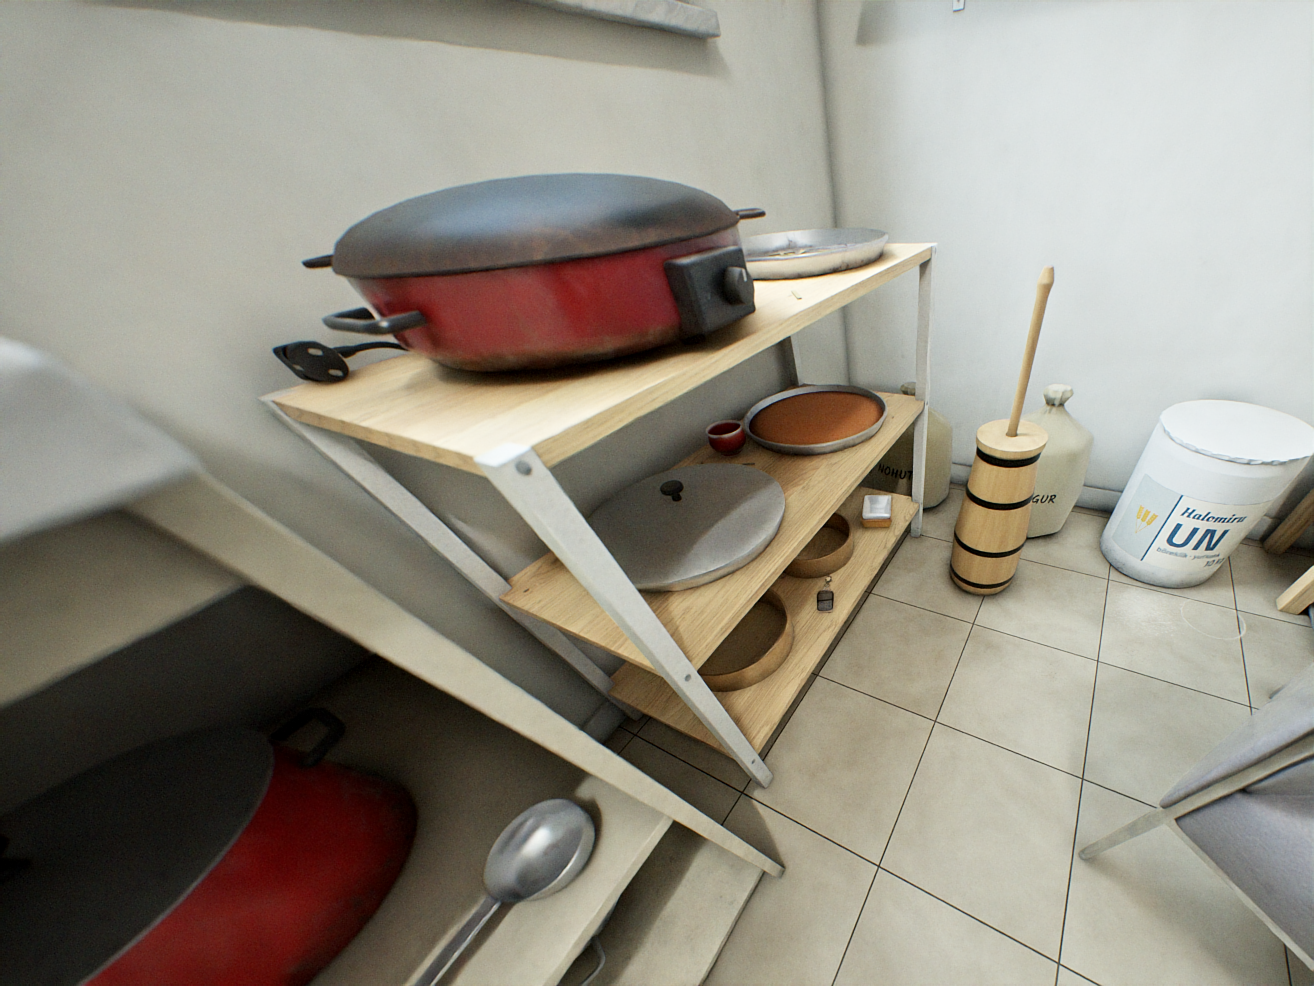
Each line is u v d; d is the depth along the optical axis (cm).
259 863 29.0
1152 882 71.3
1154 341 105.4
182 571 13.0
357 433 36.7
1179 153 83.1
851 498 132.0
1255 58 72.5
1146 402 115.4
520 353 35.4
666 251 35.8
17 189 30.9
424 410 36.0
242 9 36.2
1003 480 91.1
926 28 85.5
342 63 41.2
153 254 35.9
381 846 36.4
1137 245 94.7
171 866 26.4
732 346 43.9
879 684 101.2
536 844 38.2
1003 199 98.7
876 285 66.7
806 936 69.2
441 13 45.7
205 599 13.5
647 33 63.3
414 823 40.0
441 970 30.0
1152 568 113.7
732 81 77.5
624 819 39.7
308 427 43.2
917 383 101.4
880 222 112.1
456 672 19.7
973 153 95.4
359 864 34.5
